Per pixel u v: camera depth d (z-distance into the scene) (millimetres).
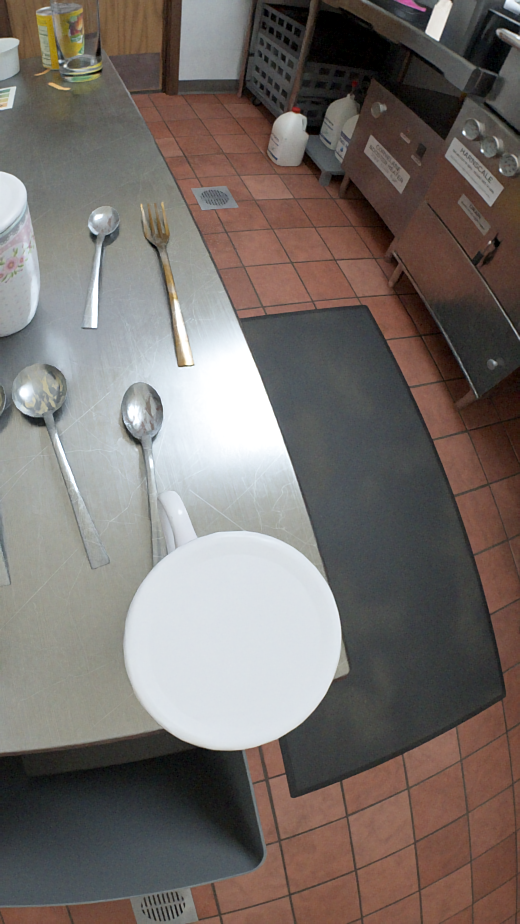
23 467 295
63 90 500
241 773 496
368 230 1633
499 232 872
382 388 1338
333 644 149
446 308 1188
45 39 482
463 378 1367
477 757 912
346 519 1187
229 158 1806
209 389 314
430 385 1352
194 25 1656
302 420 1297
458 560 1130
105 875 455
